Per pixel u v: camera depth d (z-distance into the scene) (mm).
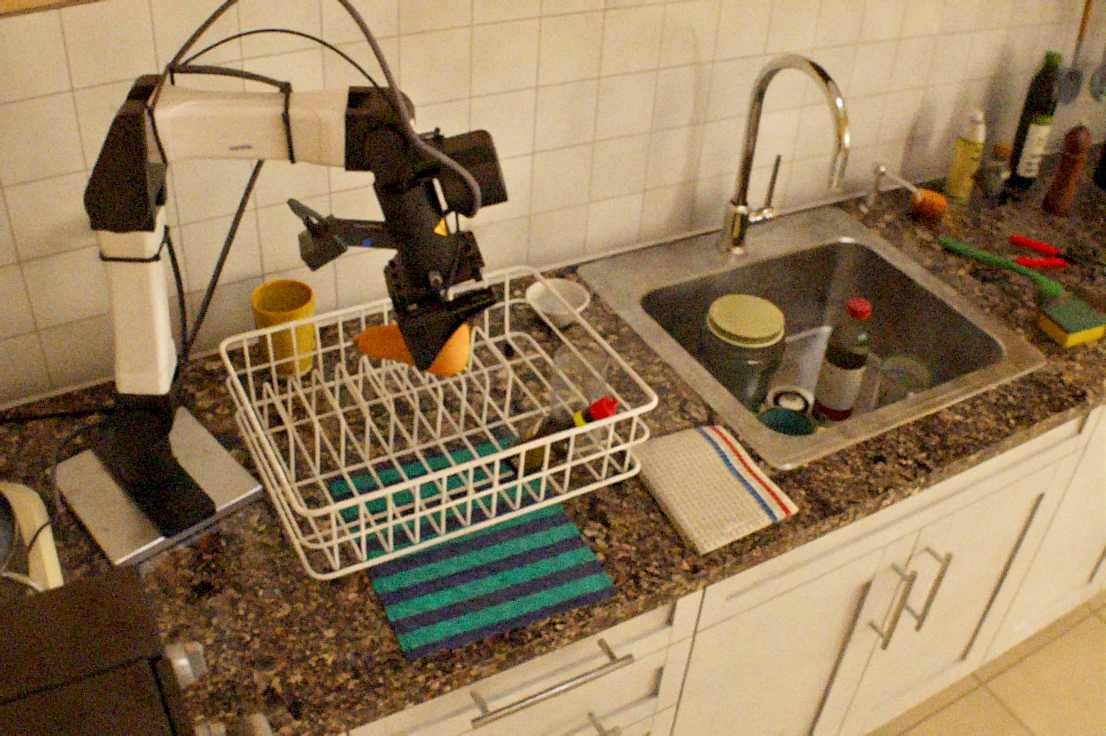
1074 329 1531
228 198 1290
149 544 1095
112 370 1336
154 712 615
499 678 1148
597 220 1620
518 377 1402
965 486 1487
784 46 1613
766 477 1264
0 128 1093
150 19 1117
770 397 1678
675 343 1483
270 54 1214
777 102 1672
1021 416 1402
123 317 1019
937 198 1814
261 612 1057
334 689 989
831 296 1815
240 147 929
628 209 1640
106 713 610
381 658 1024
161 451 1133
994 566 1732
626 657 1167
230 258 1338
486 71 1378
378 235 1011
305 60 1241
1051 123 1913
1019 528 1697
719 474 1257
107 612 674
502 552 1145
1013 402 1427
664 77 1531
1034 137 1920
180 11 1130
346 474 1198
